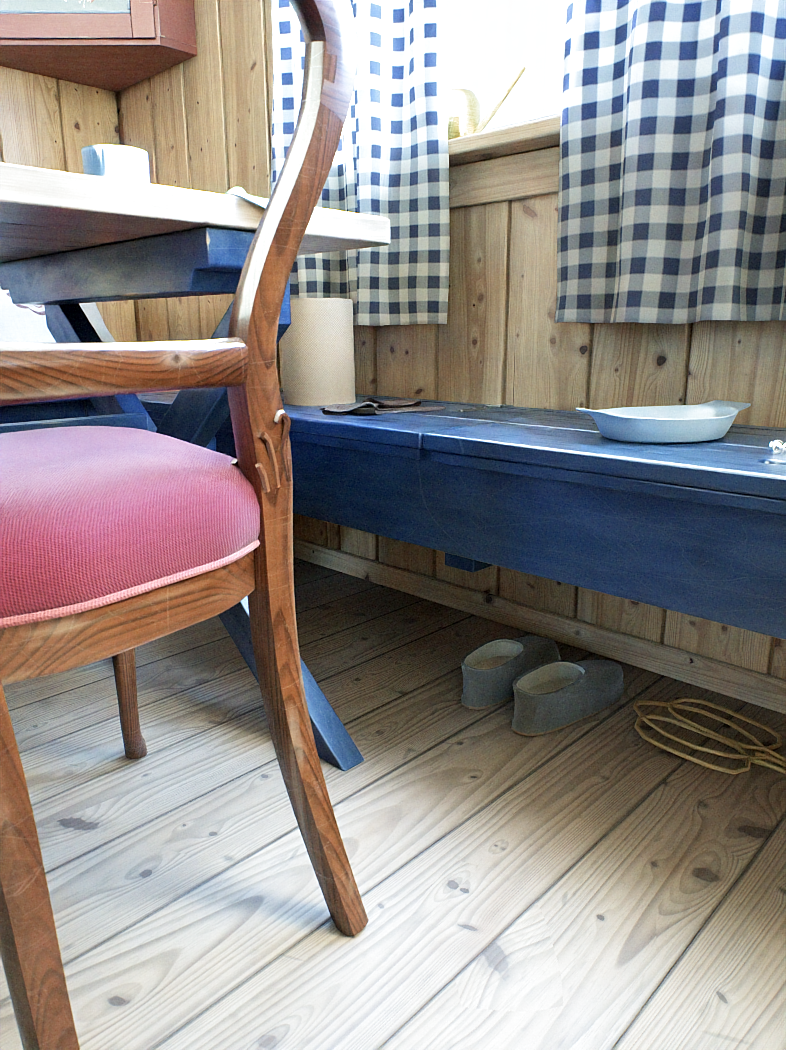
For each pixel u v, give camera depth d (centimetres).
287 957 73.1
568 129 114.9
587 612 142.2
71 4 183.9
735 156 95.3
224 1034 65.1
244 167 188.7
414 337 159.7
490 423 116.9
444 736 112.7
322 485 128.8
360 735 113.1
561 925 76.9
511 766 104.9
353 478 122.9
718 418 94.5
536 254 135.8
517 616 152.0
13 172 72.9
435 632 151.4
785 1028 65.4
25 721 117.6
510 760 106.3
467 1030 65.4
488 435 103.6
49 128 211.8
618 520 90.9
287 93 154.4
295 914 78.5
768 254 100.9
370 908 79.2
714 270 99.3
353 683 129.7
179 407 116.5
